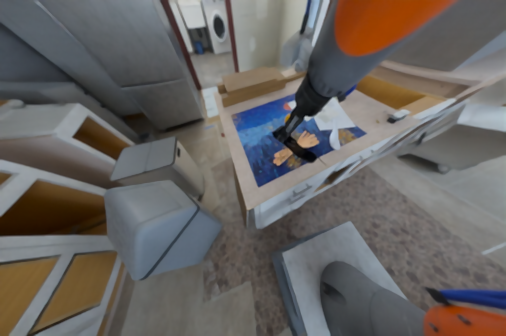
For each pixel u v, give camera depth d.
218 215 1.351
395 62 0.988
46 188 0.924
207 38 3.893
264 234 1.233
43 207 1.006
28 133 0.919
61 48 1.647
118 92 1.980
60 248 0.839
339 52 0.162
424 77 0.891
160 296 1.049
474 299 0.189
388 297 0.311
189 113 2.021
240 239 1.219
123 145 1.417
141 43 1.384
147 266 0.603
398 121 0.686
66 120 1.009
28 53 1.598
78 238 0.897
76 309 0.842
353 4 0.138
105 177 1.247
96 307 0.905
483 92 2.184
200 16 3.570
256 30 2.605
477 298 0.188
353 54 0.156
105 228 1.172
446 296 0.201
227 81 0.860
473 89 0.864
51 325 0.793
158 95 1.707
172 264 0.763
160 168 0.959
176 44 1.785
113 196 0.595
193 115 2.069
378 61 0.162
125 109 2.132
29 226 1.074
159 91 1.683
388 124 0.680
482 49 0.788
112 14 1.249
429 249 1.167
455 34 0.814
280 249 1.049
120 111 2.127
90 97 1.404
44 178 0.865
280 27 2.676
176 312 0.996
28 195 0.922
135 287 1.093
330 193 1.434
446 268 1.112
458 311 0.189
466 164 1.390
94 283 0.915
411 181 1.488
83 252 0.909
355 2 0.137
